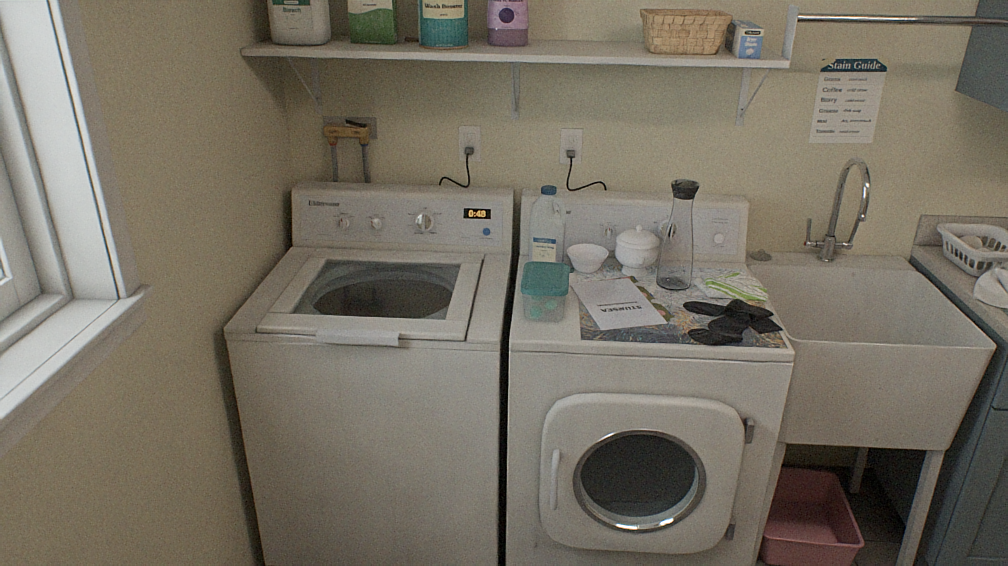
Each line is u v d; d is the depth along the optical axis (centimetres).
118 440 147.0
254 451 199.4
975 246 223.9
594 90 225.2
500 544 227.5
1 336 128.1
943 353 189.0
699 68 220.6
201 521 184.9
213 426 189.7
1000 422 195.6
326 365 186.1
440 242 227.7
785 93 222.1
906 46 214.4
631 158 233.5
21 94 128.3
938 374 192.1
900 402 197.0
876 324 238.4
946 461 215.4
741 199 224.0
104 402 141.8
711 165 232.9
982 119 221.9
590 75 223.3
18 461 118.9
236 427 204.1
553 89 225.8
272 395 191.1
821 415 200.7
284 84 230.1
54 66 125.8
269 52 196.4
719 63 190.7
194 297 176.7
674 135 229.6
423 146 235.9
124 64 144.2
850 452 276.4
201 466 183.7
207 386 185.4
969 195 232.1
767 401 182.8
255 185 211.0
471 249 227.7
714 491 190.8
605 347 178.8
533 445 192.9
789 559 232.9
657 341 179.6
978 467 202.1
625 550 201.2
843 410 199.4
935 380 193.0
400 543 210.5
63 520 130.8
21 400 114.3
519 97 227.4
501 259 223.4
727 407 181.9
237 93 196.6
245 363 187.4
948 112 221.7
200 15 174.4
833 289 234.8
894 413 198.9
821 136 226.9
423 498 202.9
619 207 222.9
